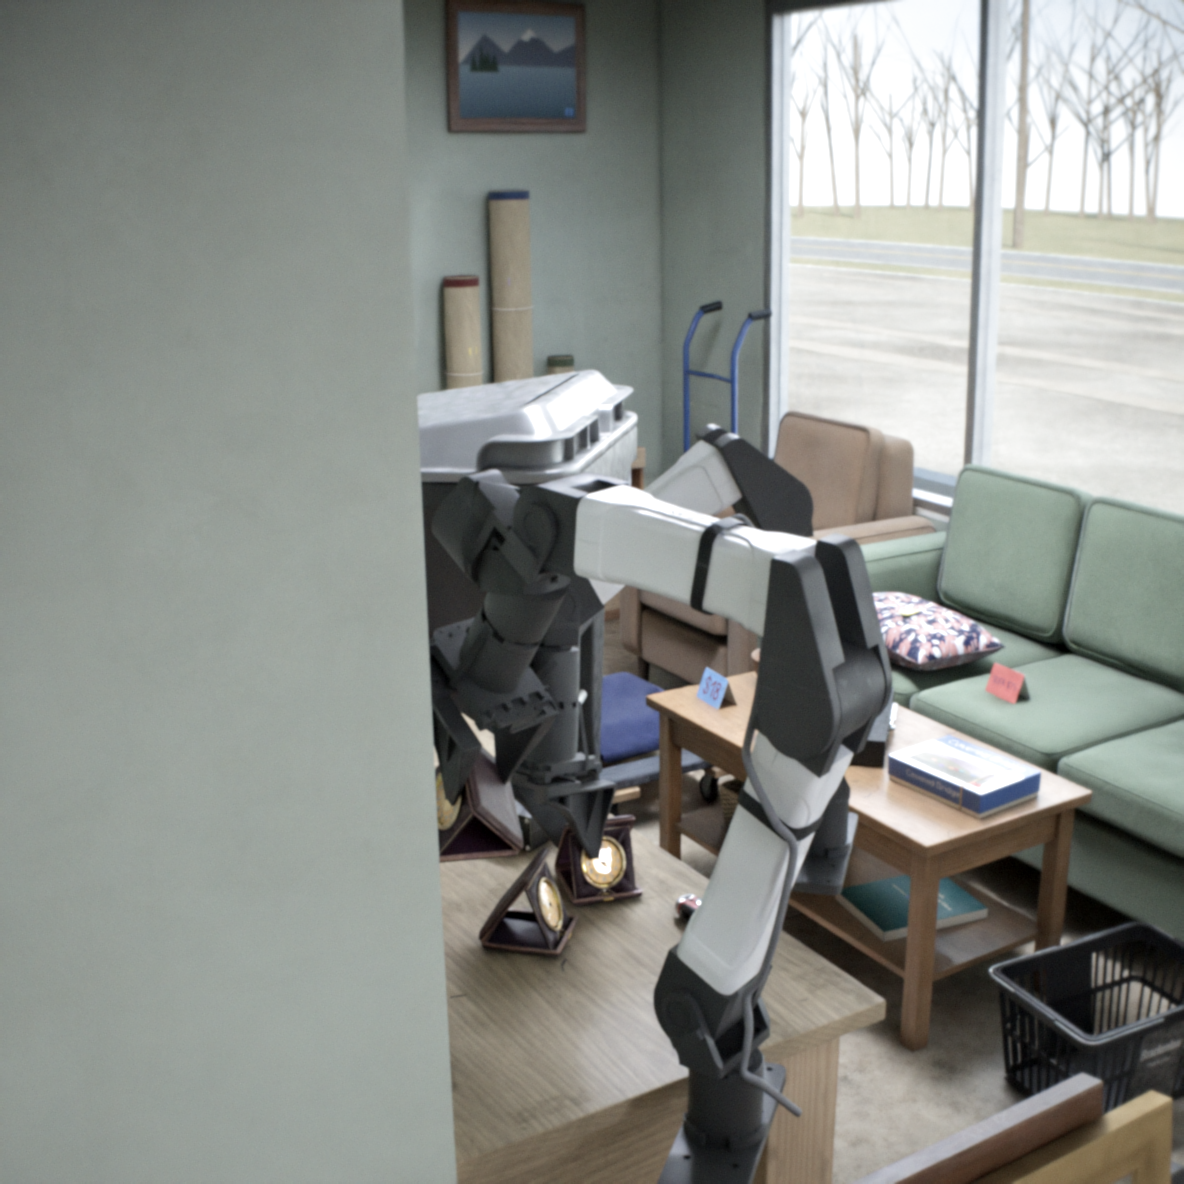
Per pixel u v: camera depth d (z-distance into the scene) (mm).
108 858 658
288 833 702
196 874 683
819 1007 1398
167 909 680
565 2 5457
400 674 711
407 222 651
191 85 585
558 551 1122
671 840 3823
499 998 1427
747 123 5326
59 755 634
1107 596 3874
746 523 1079
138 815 660
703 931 1135
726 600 1044
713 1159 1168
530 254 5504
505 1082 1295
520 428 2948
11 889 638
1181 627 3670
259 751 683
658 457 6235
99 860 656
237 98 597
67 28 554
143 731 651
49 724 628
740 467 1493
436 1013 774
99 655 632
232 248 614
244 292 622
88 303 589
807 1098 1430
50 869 645
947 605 4432
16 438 589
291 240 626
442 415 3114
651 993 1430
